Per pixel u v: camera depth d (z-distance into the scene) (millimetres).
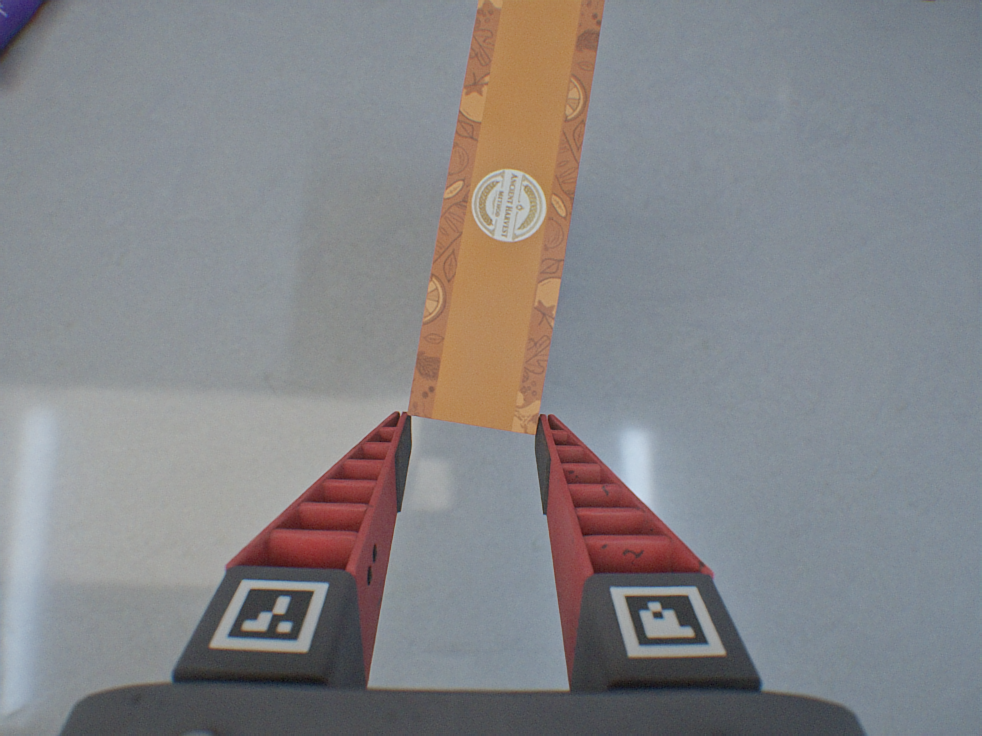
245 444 315
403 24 371
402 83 363
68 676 284
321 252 338
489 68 170
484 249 170
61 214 326
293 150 348
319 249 339
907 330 371
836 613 333
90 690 284
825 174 385
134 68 346
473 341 170
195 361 320
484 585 316
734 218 371
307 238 339
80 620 290
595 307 350
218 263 331
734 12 401
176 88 347
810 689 324
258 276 332
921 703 329
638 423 341
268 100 352
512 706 69
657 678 82
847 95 399
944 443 360
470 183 170
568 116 172
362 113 357
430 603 311
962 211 393
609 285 354
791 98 393
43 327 314
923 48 417
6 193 324
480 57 170
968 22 428
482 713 68
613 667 84
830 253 374
